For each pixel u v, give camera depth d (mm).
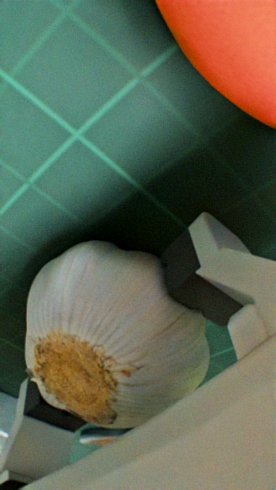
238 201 94
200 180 91
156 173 90
